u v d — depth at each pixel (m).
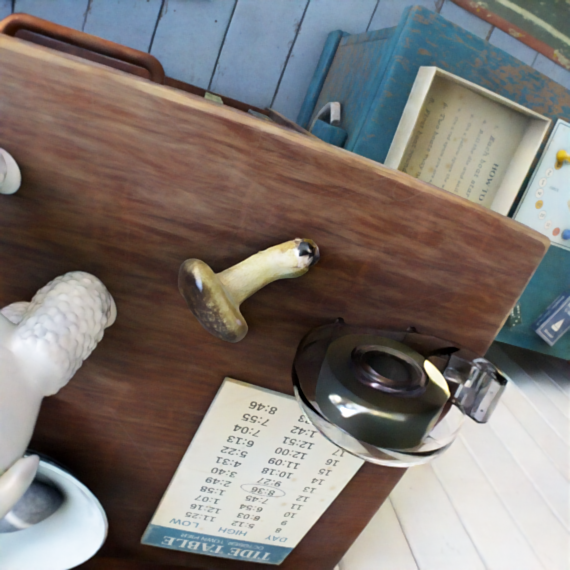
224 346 0.216
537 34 0.993
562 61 1.030
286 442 0.247
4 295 0.188
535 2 0.959
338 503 0.286
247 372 0.225
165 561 0.292
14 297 0.189
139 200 0.179
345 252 0.203
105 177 0.173
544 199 0.673
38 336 0.134
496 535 0.467
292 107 1.003
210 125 0.170
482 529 0.469
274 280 0.204
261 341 0.218
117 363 0.212
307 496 0.272
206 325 0.177
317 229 0.196
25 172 0.166
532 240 0.215
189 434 0.239
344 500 0.286
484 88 0.585
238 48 0.928
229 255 0.196
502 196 0.643
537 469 0.618
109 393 0.219
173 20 0.883
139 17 0.870
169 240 0.188
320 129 0.761
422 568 0.397
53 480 0.230
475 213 0.204
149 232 0.186
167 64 0.922
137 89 0.160
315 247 0.183
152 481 0.252
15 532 0.243
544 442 0.700
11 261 0.182
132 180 0.175
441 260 0.213
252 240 0.194
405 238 0.204
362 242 0.202
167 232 0.187
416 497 0.485
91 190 0.174
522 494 0.552
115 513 0.262
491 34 0.983
